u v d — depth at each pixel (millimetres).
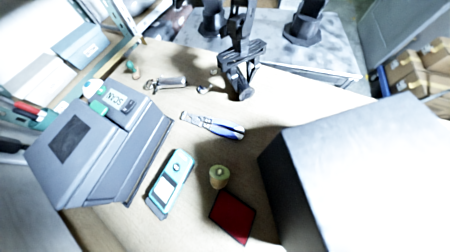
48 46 642
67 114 242
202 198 280
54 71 496
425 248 92
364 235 101
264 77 412
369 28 1548
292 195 149
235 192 278
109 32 723
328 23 602
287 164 149
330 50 517
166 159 330
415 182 111
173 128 369
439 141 124
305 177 127
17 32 542
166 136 356
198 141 342
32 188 213
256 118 351
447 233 93
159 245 249
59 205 165
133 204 289
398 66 1086
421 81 889
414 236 96
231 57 284
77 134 214
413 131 132
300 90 374
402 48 1424
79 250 174
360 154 129
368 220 105
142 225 268
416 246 93
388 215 104
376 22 1463
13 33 533
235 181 288
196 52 514
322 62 492
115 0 576
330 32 569
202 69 463
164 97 426
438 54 870
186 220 264
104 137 205
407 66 1009
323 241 104
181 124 371
